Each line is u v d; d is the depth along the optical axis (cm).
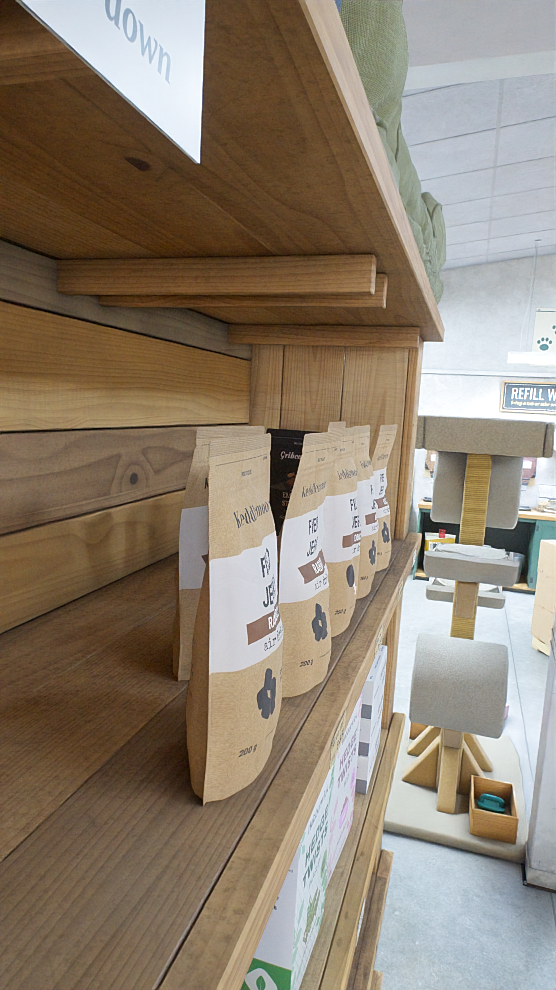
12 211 55.5
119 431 91.0
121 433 91.6
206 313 113.6
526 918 235.2
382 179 45.3
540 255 675.2
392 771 125.6
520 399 698.0
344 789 98.5
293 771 47.7
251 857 38.4
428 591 330.6
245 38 27.3
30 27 22.1
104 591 89.0
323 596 62.9
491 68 229.5
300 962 76.5
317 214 51.7
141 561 100.8
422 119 350.2
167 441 105.7
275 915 72.4
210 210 52.1
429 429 251.5
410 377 131.2
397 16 55.7
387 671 140.2
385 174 46.4
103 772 46.3
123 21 13.0
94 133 38.0
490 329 700.6
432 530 744.0
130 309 90.6
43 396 74.2
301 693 60.5
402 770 318.9
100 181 46.5
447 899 242.4
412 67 230.6
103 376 85.7
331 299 74.1
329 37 28.6
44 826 40.2
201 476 59.8
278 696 48.7
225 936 32.6
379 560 108.1
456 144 385.8
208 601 41.6
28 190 49.5
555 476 698.4
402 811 286.3
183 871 37.0
